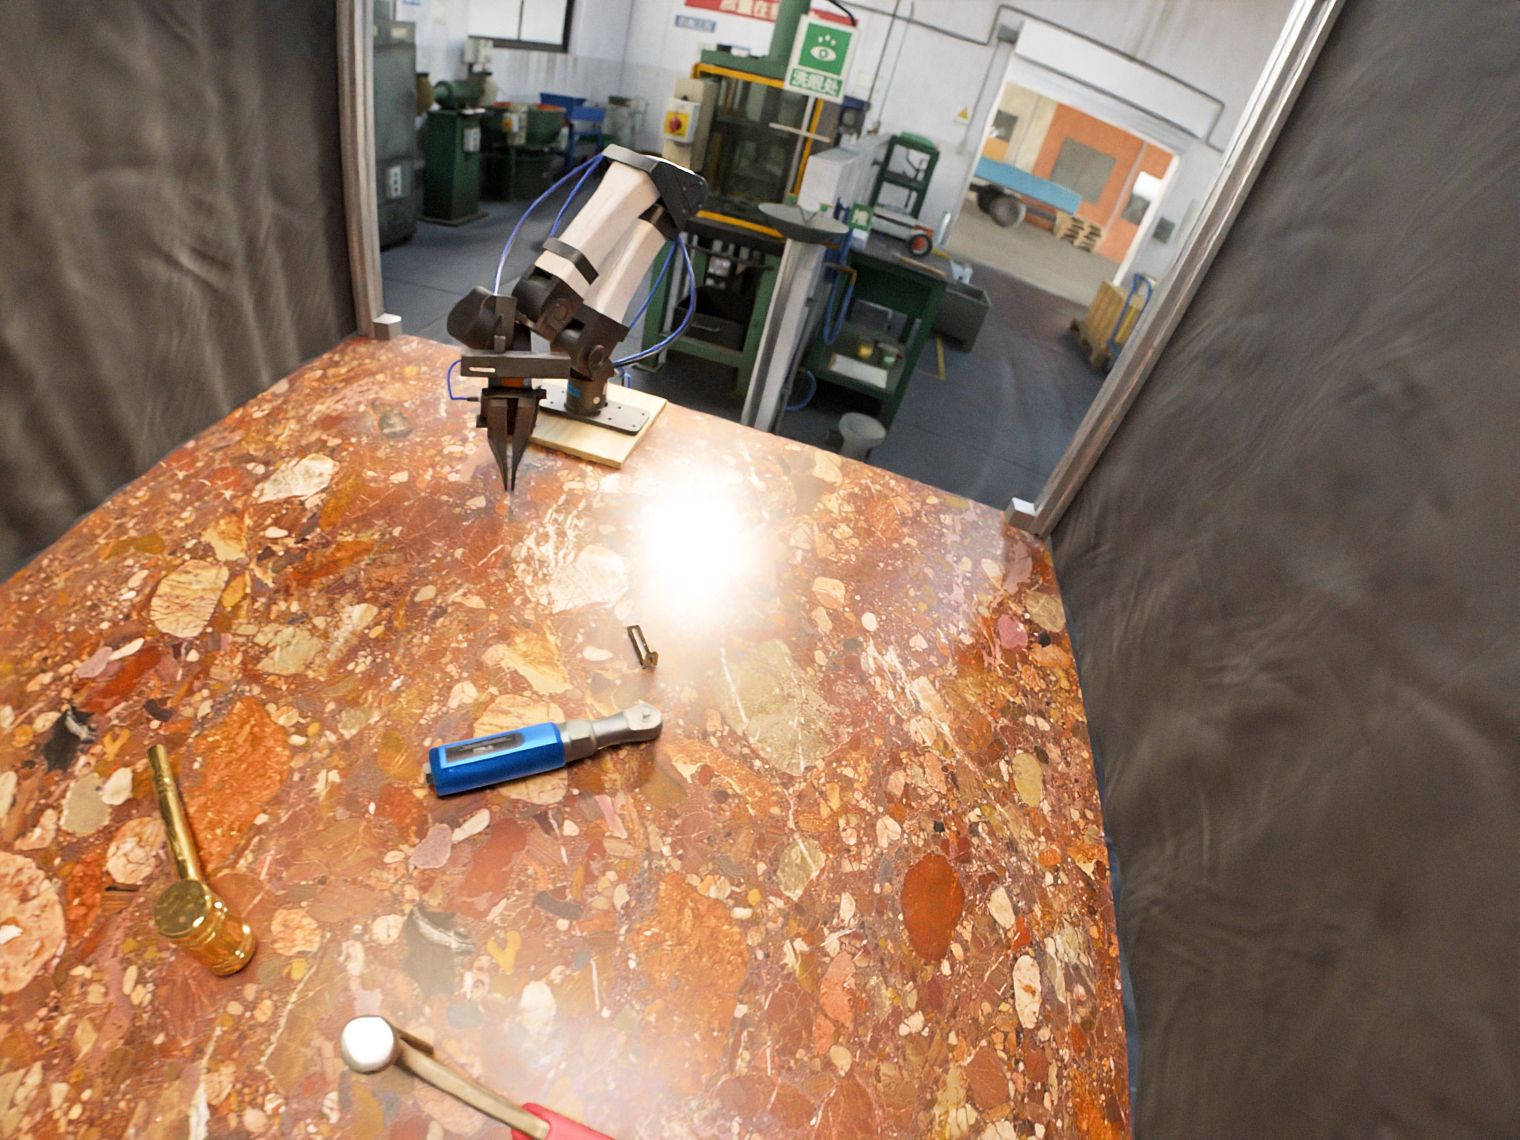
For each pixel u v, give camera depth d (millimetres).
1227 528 554
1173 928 453
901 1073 398
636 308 3499
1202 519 611
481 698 562
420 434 828
